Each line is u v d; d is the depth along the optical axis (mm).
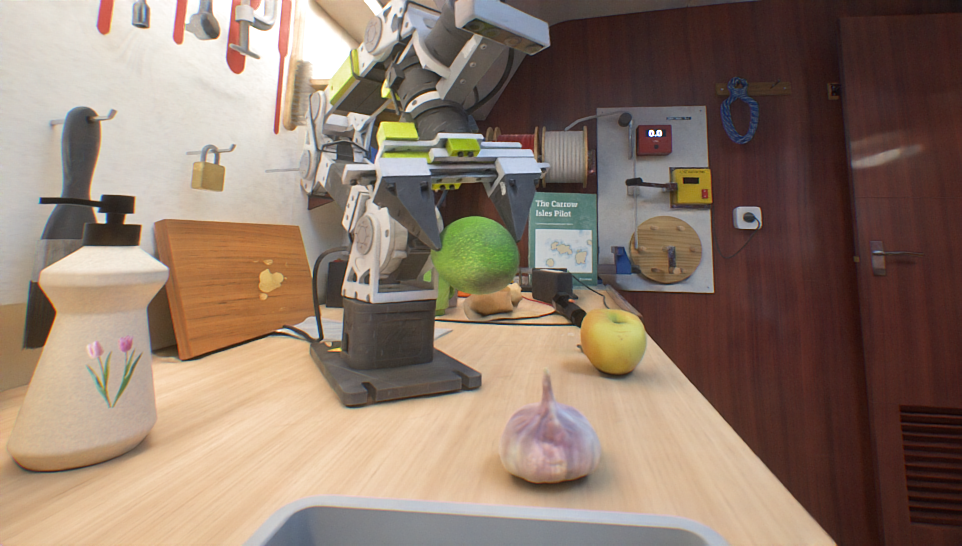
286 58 833
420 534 198
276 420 367
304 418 372
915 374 1475
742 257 1714
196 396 418
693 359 1688
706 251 1720
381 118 1178
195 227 602
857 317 1639
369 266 481
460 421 371
